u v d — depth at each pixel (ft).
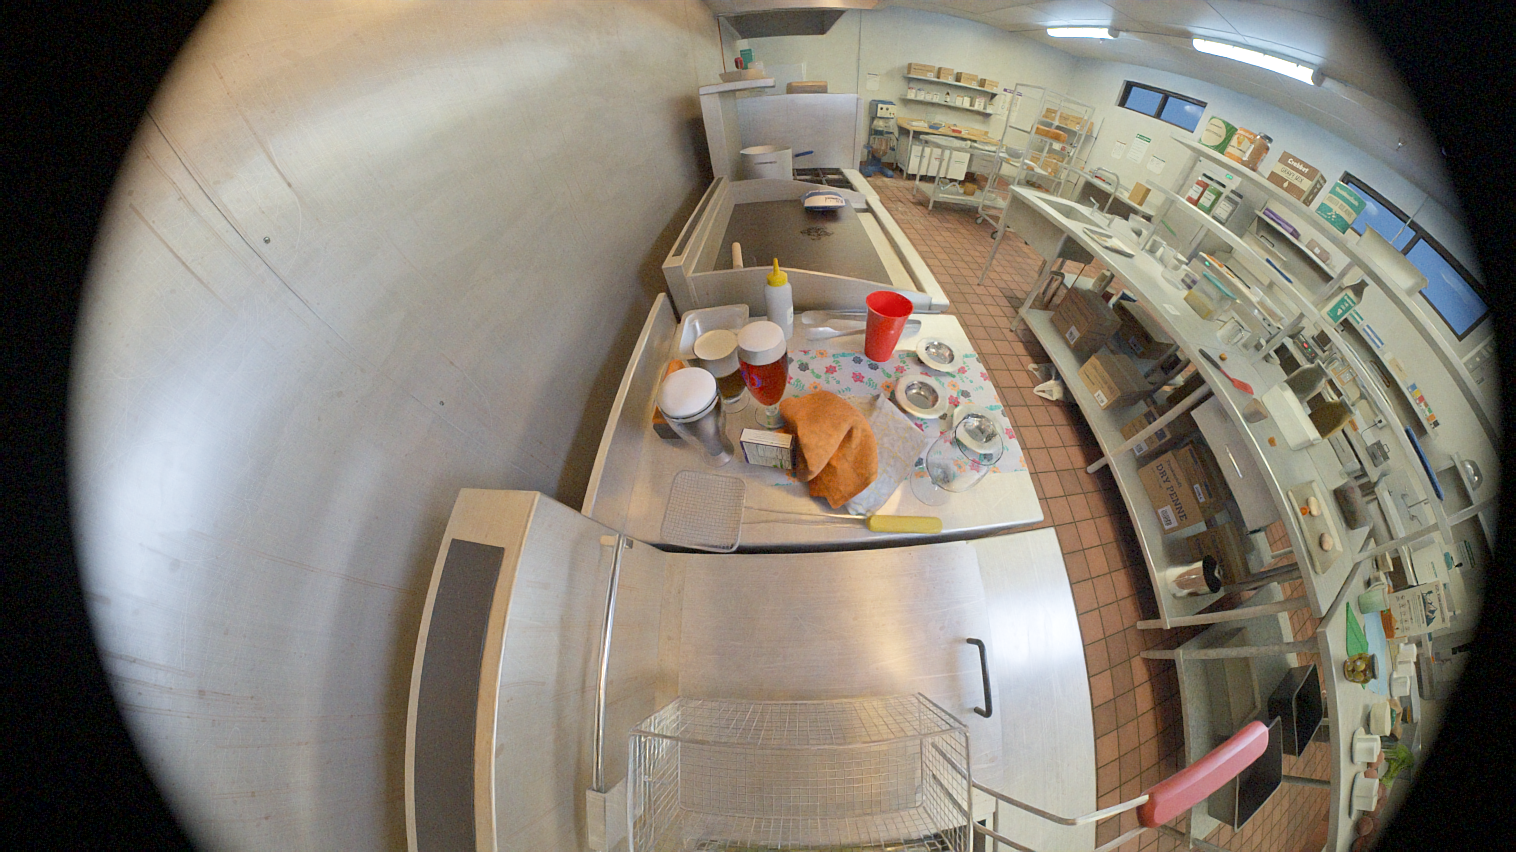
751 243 3.104
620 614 0.964
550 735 0.505
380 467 0.589
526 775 0.386
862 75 10.321
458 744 0.326
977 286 7.558
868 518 1.467
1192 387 3.537
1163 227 5.833
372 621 0.463
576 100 1.240
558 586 0.688
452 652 0.437
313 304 0.321
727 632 1.231
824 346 2.198
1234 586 2.092
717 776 0.895
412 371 0.706
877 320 1.750
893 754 0.910
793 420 1.572
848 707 0.951
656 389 2.064
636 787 0.611
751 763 0.927
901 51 8.970
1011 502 1.502
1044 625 1.109
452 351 0.880
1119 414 4.254
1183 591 2.350
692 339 2.236
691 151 3.606
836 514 1.496
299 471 0.318
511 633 0.500
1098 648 2.958
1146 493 3.418
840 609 1.261
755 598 1.307
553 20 0.756
